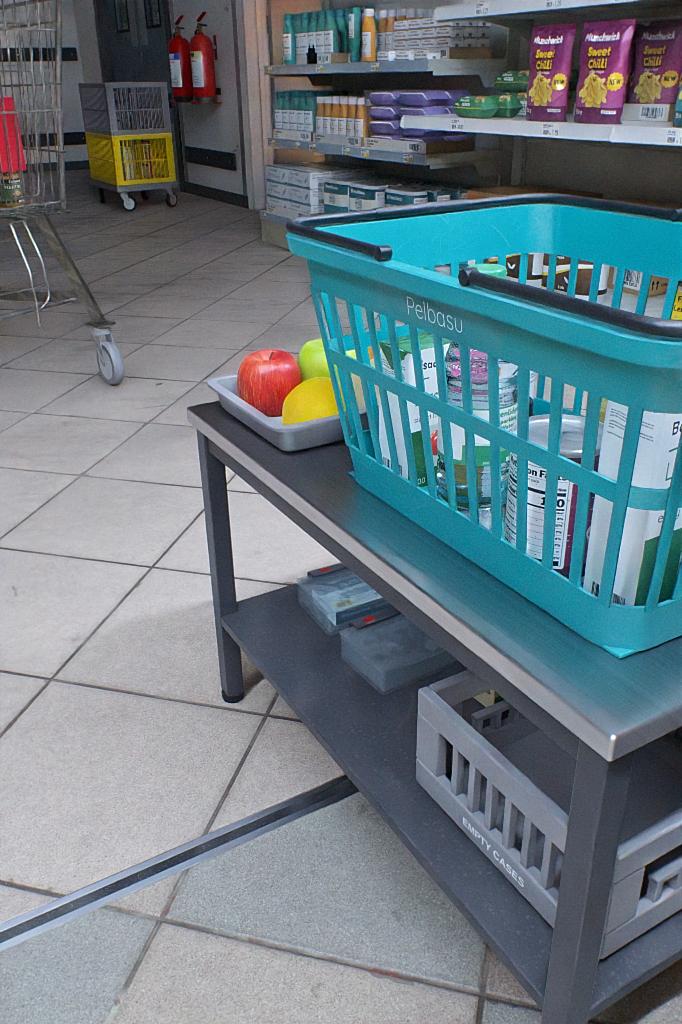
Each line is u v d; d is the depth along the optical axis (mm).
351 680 1027
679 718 545
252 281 3706
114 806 1051
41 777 1097
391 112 3464
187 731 1169
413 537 741
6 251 4458
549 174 3349
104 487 1870
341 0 4166
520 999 824
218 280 3737
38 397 2406
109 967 861
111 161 5548
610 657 585
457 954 867
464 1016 810
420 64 3207
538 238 891
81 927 902
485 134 3530
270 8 5175
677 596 573
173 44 5754
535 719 598
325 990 835
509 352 557
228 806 1047
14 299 2547
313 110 4007
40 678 1281
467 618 630
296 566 1555
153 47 6594
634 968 693
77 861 978
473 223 856
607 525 589
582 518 557
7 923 908
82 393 2430
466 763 886
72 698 1236
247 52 5244
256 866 967
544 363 531
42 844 1001
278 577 1522
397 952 870
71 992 838
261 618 1147
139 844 998
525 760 889
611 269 2818
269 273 3849
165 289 3598
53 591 1494
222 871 962
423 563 702
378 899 926
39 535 1679
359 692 1007
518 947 711
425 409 675
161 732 1168
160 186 5684
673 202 2902
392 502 787
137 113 5998
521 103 3005
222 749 1136
